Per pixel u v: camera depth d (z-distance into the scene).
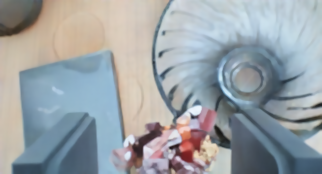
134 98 0.313
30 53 0.349
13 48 0.355
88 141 0.083
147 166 0.090
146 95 0.311
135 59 0.320
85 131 0.080
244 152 0.081
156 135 0.103
